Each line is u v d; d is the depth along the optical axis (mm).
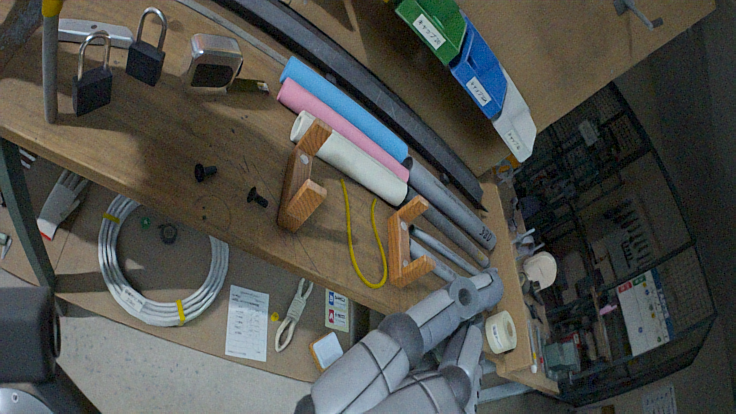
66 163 261
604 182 3907
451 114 820
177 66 386
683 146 2238
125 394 865
